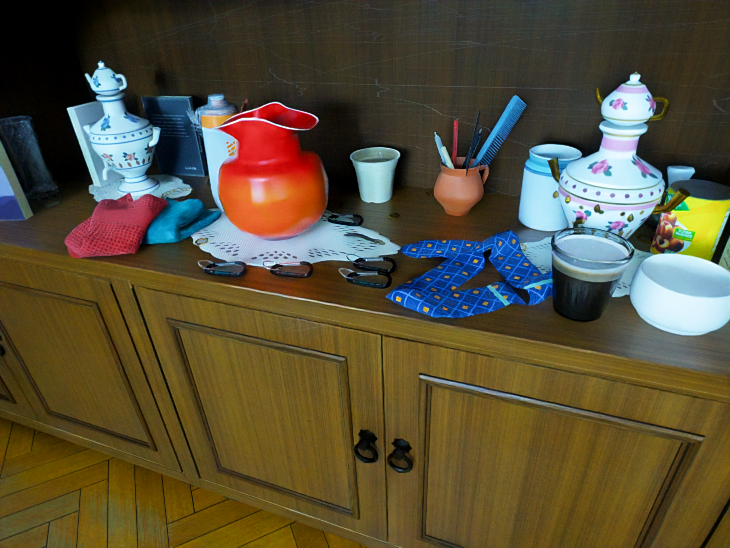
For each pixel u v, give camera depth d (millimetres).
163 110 1020
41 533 1033
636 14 701
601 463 605
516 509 708
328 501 885
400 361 639
